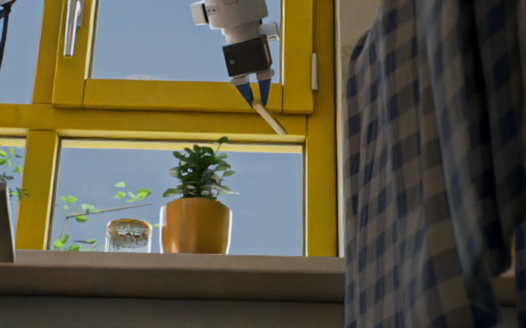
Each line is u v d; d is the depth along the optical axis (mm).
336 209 2083
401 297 670
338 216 2061
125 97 2149
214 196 1995
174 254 1802
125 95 2151
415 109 644
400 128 654
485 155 585
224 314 1890
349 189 826
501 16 553
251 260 1800
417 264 591
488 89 555
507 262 543
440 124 491
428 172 577
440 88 489
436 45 498
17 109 2157
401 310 668
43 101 2171
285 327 1882
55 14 2263
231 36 1873
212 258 1800
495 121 543
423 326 568
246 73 1880
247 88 1901
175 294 1887
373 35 803
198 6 1885
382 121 759
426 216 571
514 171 519
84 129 2142
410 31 671
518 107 522
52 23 2253
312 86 2162
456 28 481
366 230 748
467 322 532
